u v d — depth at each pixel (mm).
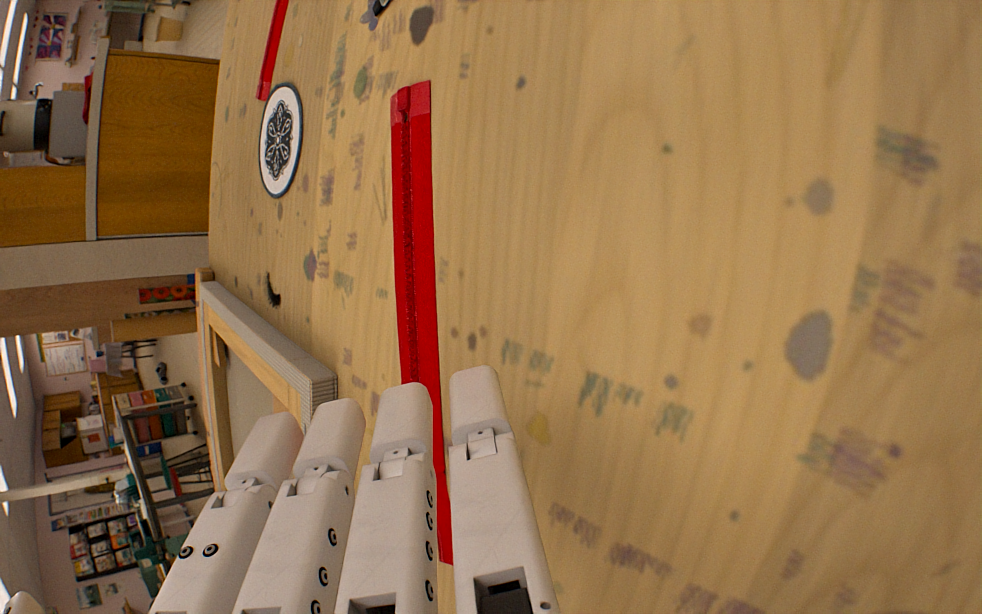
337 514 94
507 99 190
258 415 432
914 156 97
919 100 94
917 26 89
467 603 63
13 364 5335
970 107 84
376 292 267
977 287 89
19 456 4578
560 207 178
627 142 156
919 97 94
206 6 3275
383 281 262
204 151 1407
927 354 100
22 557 3251
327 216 301
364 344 282
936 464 97
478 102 201
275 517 88
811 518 123
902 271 103
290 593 69
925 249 98
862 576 111
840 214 114
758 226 130
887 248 106
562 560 192
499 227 200
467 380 128
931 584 95
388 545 77
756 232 131
